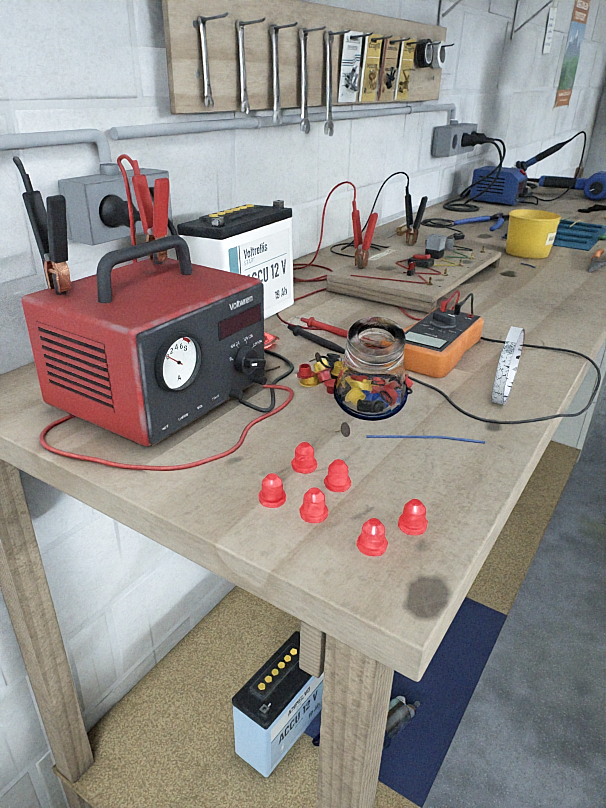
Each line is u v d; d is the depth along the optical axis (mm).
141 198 685
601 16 2961
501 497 554
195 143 928
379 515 528
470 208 1731
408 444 630
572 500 2014
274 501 532
